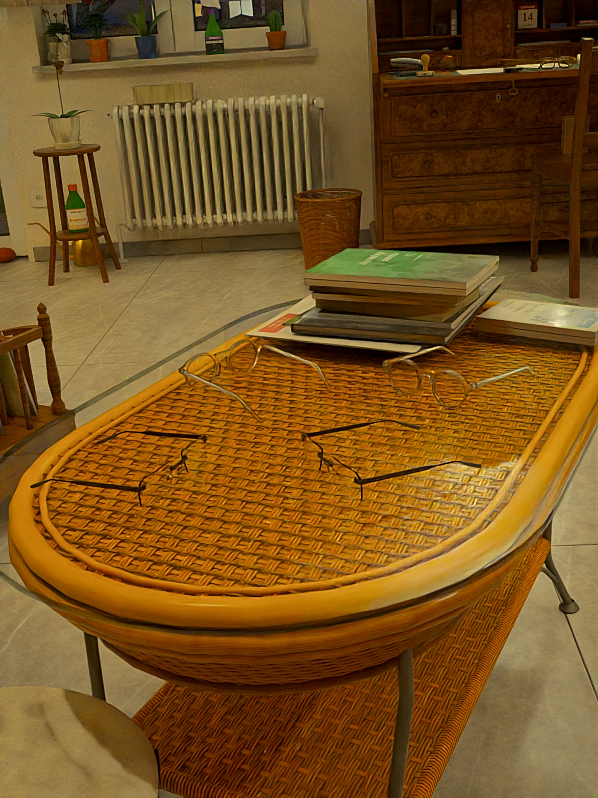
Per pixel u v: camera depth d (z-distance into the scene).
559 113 3.638
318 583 0.795
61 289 3.912
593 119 3.641
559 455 1.005
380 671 0.882
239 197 4.168
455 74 3.391
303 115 4.027
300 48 4.131
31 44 4.102
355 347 1.302
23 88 4.172
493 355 1.317
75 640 1.584
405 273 1.309
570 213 3.250
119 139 4.097
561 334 1.311
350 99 4.129
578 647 1.483
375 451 1.042
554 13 3.938
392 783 0.926
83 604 0.828
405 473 0.909
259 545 0.871
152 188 4.310
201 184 4.294
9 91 4.179
